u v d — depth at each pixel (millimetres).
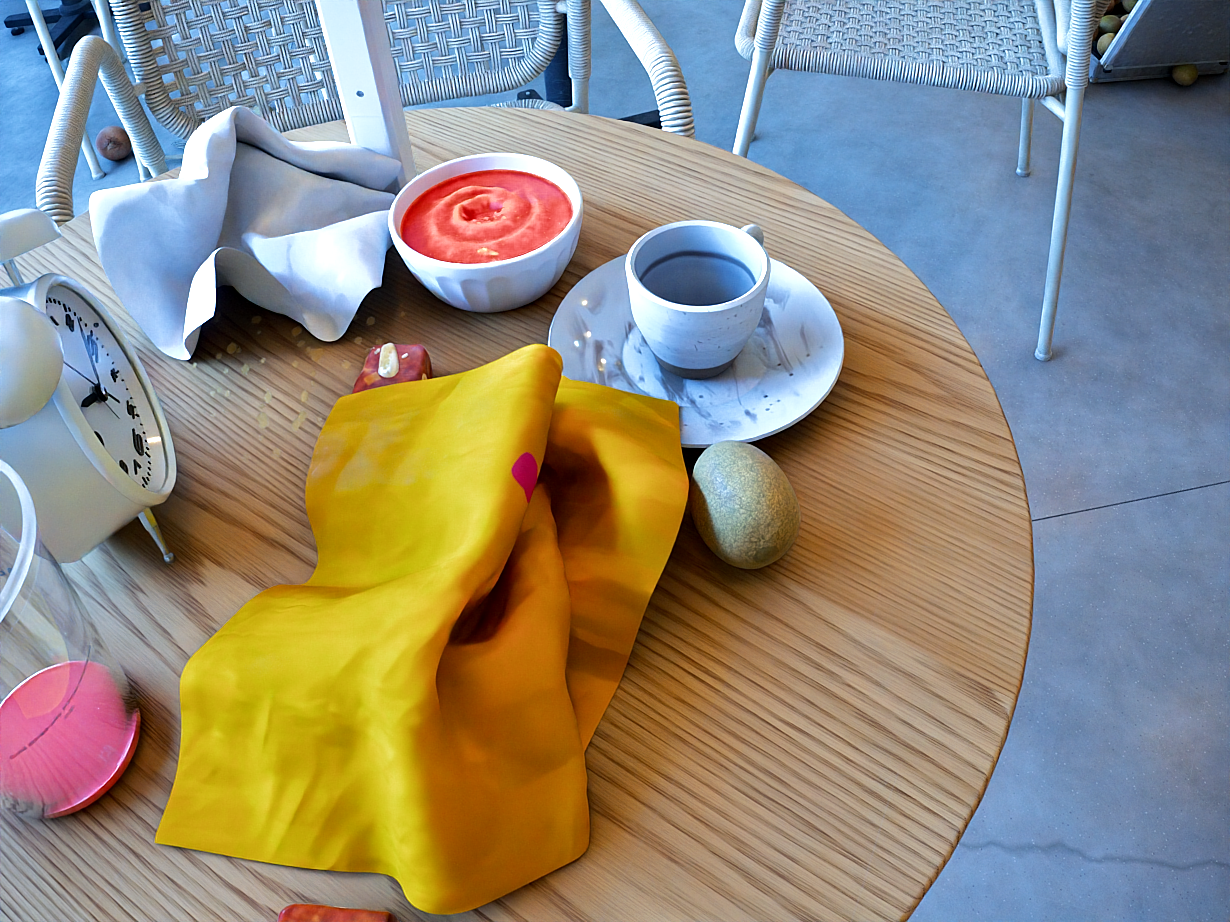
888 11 1392
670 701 352
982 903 981
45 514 336
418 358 447
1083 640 1181
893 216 1755
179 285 499
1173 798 1042
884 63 1237
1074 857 1007
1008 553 390
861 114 1989
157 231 468
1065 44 1168
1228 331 1542
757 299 408
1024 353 1516
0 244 328
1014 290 1615
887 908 302
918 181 1827
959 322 1565
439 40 1113
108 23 1621
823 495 412
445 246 475
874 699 350
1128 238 1707
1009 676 354
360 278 464
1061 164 1246
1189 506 1310
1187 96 2049
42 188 737
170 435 419
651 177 567
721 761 337
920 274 1646
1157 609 1205
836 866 311
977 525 399
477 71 1144
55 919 301
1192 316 1567
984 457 423
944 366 460
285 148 485
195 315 438
